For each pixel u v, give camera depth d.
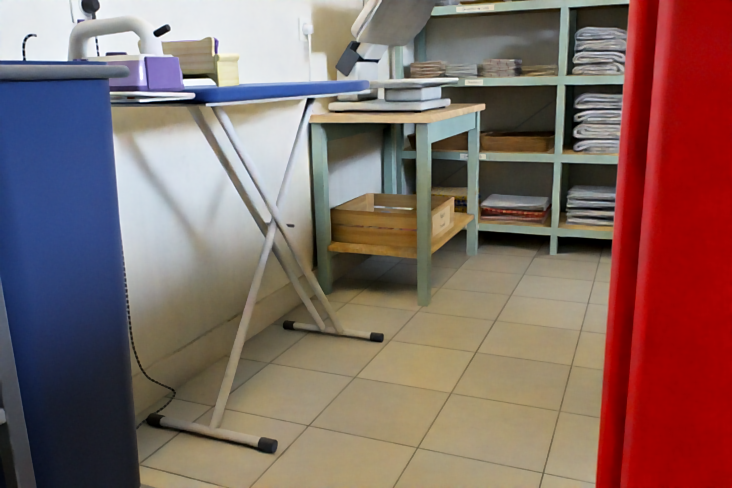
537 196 3.622
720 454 0.339
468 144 3.128
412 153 3.385
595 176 3.479
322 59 2.663
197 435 1.677
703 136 0.300
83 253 0.949
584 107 3.087
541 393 1.850
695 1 0.286
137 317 1.774
